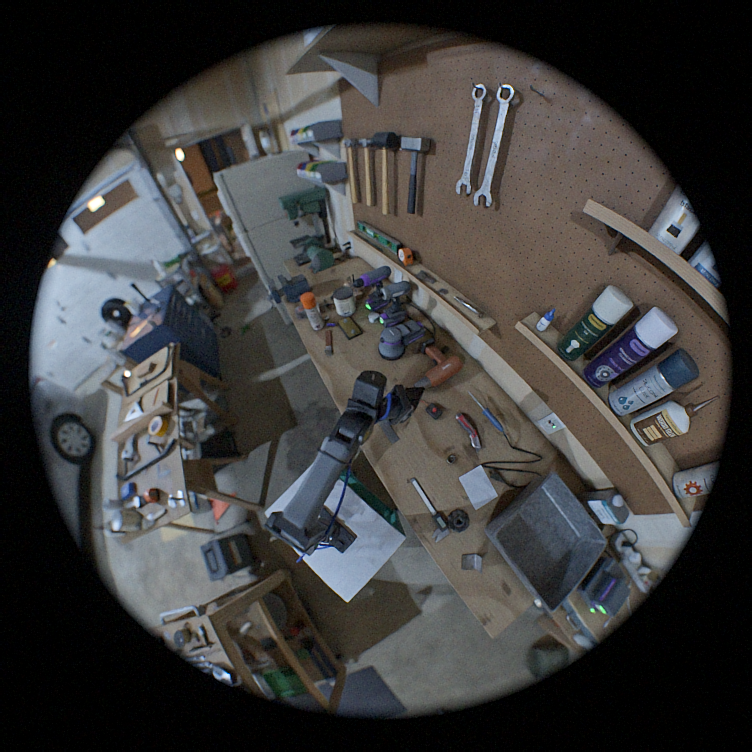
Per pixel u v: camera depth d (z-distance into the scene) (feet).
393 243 2.948
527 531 1.771
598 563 1.371
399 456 2.351
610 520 1.374
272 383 6.309
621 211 0.741
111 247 4.806
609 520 1.386
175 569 3.261
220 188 3.257
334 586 1.763
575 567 1.340
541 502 1.914
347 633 2.878
